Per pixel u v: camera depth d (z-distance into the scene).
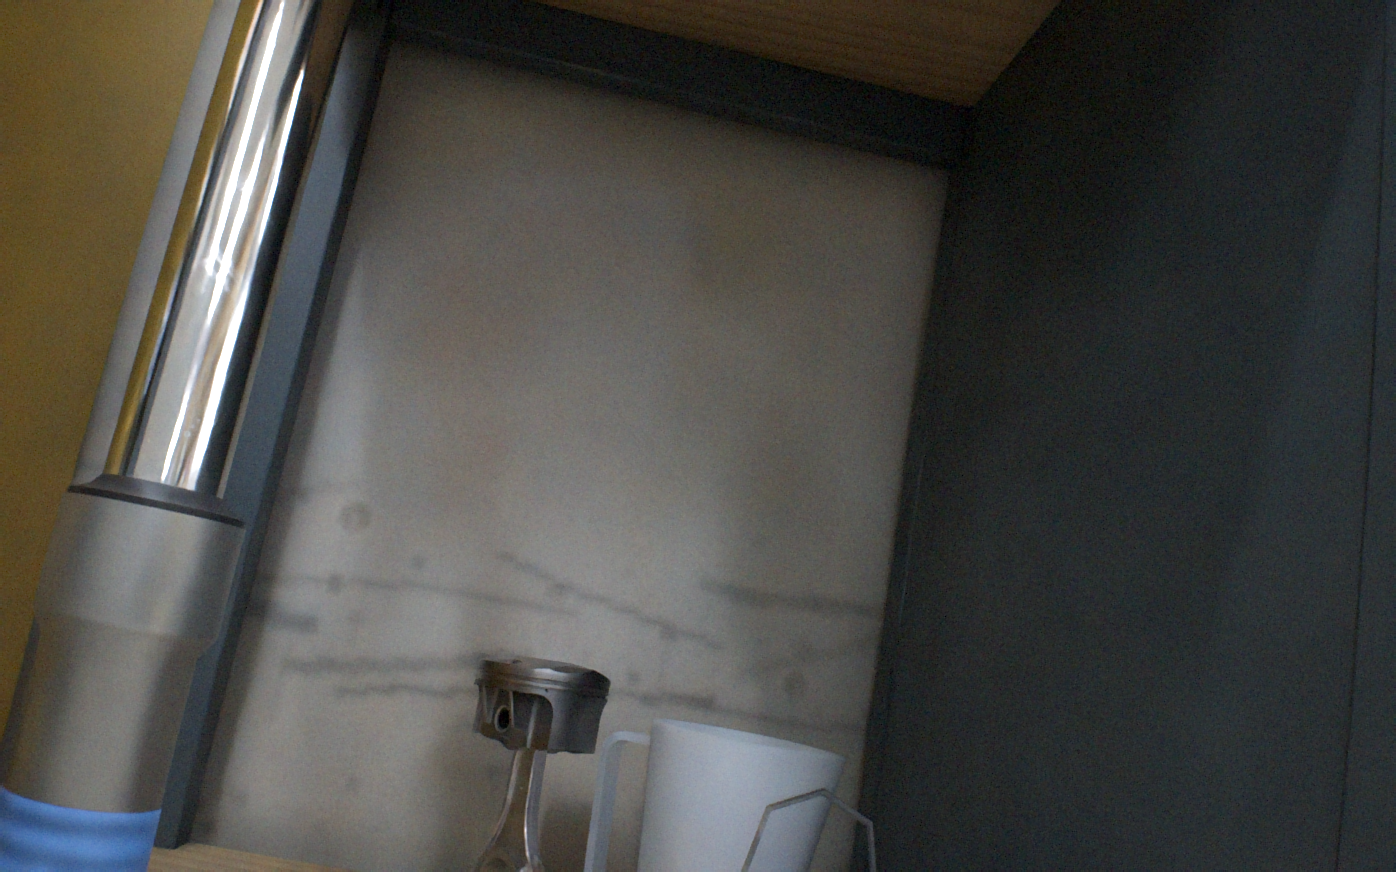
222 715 0.881
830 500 0.980
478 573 0.927
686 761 0.731
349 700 0.896
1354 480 0.413
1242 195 0.530
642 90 0.971
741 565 0.959
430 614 0.916
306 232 0.892
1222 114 0.563
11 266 0.699
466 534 0.932
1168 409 0.558
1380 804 0.363
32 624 0.873
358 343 0.947
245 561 0.843
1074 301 0.696
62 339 0.790
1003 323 0.810
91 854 0.365
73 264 0.784
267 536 0.910
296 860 0.870
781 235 1.018
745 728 0.936
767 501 0.972
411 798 0.890
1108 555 0.588
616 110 1.016
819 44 0.946
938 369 0.938
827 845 0.929
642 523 0.954
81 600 0.371
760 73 0.977
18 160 0.680
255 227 0.414
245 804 0.872
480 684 0.738
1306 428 0.448
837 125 0.978
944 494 0.860
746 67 0.976
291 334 0.876
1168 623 0.519
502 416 0.953
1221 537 0.491
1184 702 0.494
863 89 0.988
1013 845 0.629
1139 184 0.640
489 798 0.898
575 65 0.954
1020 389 0.752
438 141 0.988
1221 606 0.481
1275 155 0.508
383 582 0.916
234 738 0.880
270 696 0.889
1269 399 0.477
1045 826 0.597
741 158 1.025
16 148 0.675
